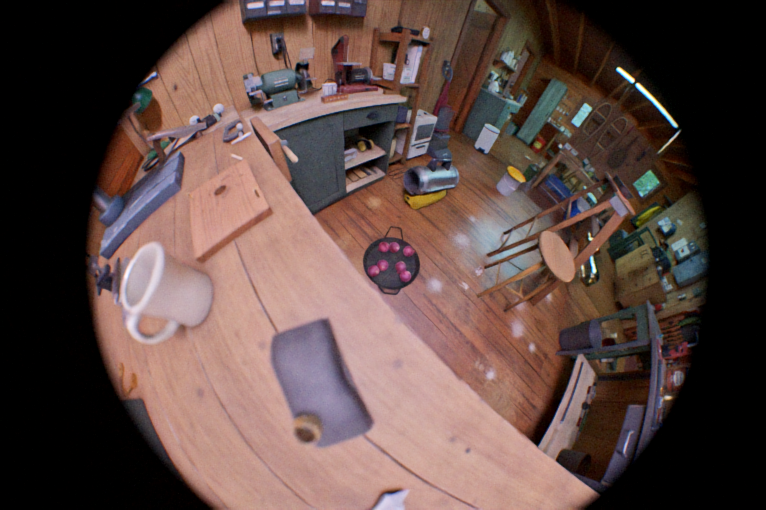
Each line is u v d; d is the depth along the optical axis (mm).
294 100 650
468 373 962
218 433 87
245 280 178
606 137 1176
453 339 1054
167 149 324
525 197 2025
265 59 464
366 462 115
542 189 2169
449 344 1035
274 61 507
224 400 109
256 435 102
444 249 1355
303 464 100
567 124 2439
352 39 640
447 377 173
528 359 1049
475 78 1691
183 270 116
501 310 1202
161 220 175
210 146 289
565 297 1387
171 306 95
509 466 117
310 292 191
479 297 1198
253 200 214
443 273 1259
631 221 2176
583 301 1422
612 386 607
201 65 251
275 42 400
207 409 96
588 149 1497
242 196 214
